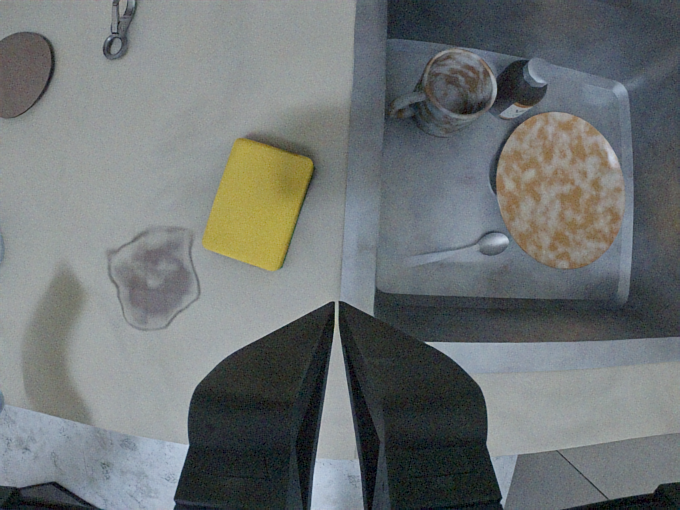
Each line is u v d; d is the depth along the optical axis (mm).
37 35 314
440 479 61
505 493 469
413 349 92
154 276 331
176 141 328
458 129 449
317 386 115
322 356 111
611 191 486
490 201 498
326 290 333
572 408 339
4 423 459
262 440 67
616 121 496
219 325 333
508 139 475
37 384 333
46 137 326
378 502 75
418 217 497
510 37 434
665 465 460
